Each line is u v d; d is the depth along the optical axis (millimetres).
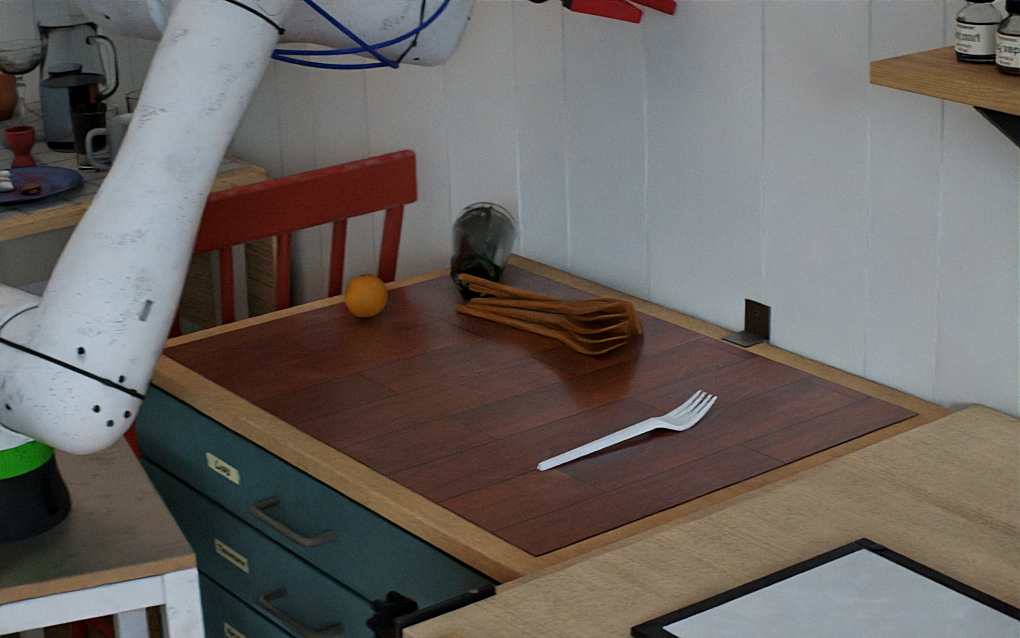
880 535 1662
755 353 2202
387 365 2201
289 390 2137
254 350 2262
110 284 1791
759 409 2039
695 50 2235
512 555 1737
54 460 2003
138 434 2310
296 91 2974
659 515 1806
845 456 1868
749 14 2151
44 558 1913
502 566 1724
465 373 2169
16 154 3030
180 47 1834
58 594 1878
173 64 1833
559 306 2244
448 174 2694
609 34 2351
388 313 2371
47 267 2837
